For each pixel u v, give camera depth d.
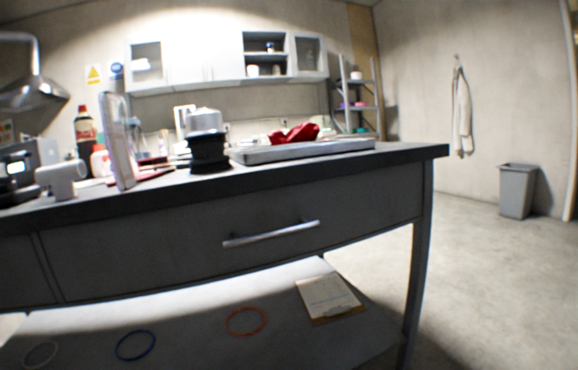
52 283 0.295
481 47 1.913
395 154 0.460
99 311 0.872
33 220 0.251
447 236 1.702
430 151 0.499
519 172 1.606
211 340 0.746
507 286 0.986
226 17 2.583
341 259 1.646
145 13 2.230
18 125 1.869
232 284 1.108
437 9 2.242
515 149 1.841
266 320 0.842
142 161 0.849
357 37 3.257
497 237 1.503
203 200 0.344
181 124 2.242
